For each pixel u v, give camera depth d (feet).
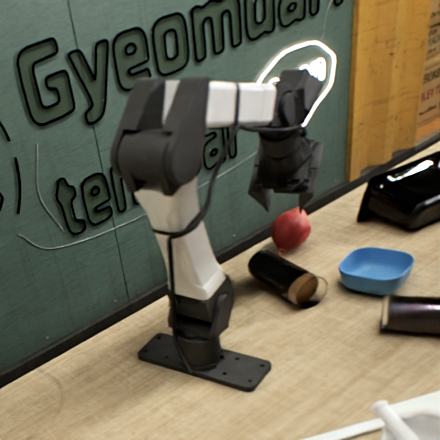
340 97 7.148
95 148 5.637
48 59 5.029
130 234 6.305
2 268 5.645
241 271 3.765
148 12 5.339
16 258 5.681
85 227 5.914
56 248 5.877
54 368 3.380
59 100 5.200
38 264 5.843
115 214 6.089
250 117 2.623
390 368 2.804
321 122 7.154
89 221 5.914
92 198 5.856
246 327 3.295
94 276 6.283
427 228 3.692
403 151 8.224
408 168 3.738
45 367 3.406
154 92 2.342
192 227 2.483
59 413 3.063
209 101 2.367
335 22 6.596
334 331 3.105
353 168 7.747
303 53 6.535
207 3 5.583
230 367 3.007
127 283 6.574
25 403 3.187
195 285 2.737
